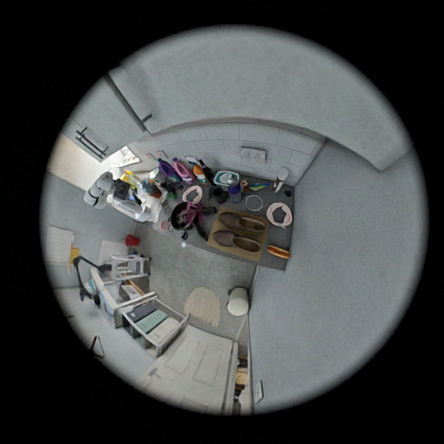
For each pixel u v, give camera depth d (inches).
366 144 2.30
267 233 22.46
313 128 3.75
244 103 3.74
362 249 4.53
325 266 8.77
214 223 24.25
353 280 4.44
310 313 7.51
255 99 3.36
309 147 13.23
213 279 52.31
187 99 3.58
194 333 36.83
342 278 5.73
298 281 13.29
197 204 26.44
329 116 2.55
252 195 25.35
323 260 9.48
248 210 24.52
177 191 28.74
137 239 62.32
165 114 4.51
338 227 8.24
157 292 51.00
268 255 21.01
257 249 20.51
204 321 43.72
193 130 16.00
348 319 2.98
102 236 37.20
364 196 4.87
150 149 21.97
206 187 27.81
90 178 18.54
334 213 9.27
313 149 13.18
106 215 39.55
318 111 2.65
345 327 2.76
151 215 27.34
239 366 25.05
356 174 5.66
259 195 25.44
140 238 64.81
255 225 22.11
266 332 14.21
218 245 22.62
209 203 26.13
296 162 17.85
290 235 21.72
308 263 12.49
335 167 9.07
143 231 66.36
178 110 4.34
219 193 25.15
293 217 23.02
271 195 25.14
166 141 19.14
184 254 58.07
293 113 3.46
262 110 3.94
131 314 23.96
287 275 17.82
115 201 34.11
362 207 5.12
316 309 7.02
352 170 6.16
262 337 14.32
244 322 42.40
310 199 16.01
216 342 33.98
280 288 18.50
